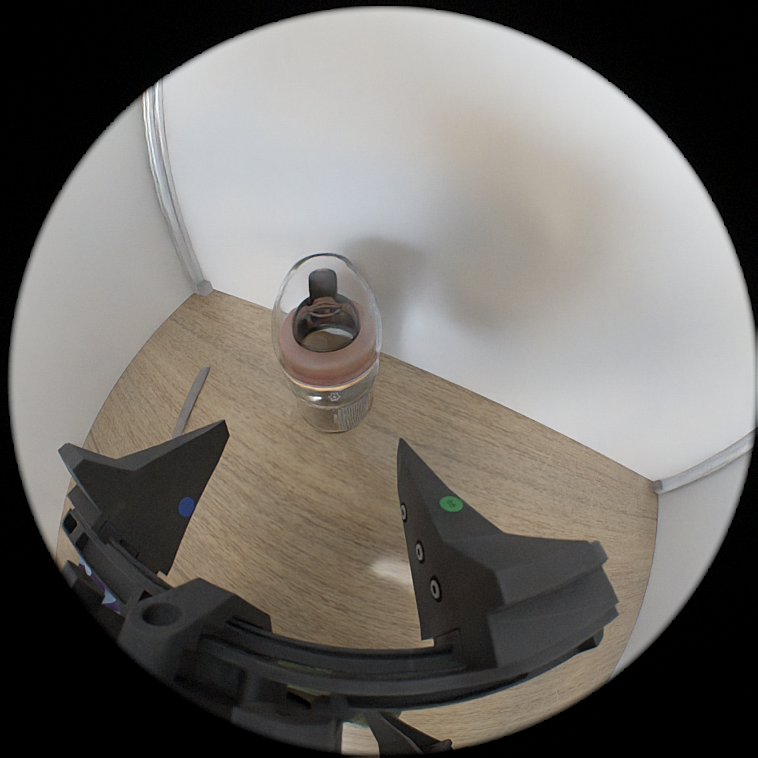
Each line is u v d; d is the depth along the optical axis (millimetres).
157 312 211
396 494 169
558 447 204
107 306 124
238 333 232
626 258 67
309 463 173
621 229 58
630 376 116
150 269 169
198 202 143
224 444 94
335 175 107
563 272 100
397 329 204
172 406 174
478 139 64
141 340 198
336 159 97
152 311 201
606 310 99
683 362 70
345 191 116
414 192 104
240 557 121
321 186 116
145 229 130
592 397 155
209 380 196
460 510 53
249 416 185
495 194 86
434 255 135
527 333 148
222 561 115
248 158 100
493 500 171
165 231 161
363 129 76
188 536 117
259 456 169
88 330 103
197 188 127
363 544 145
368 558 139
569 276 100
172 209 144
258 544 131
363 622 108
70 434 86
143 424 155
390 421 201
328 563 133
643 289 70
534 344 152
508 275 122
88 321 100
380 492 168
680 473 125
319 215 137
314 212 135
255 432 179
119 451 130
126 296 148
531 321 139
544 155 54
